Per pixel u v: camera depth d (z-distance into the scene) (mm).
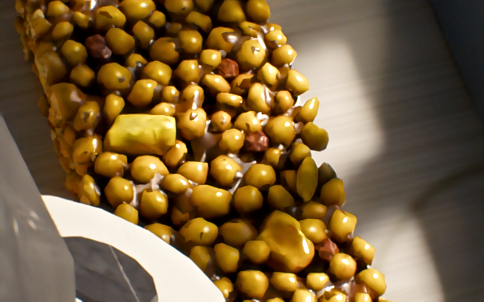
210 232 176
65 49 188
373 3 223
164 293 105
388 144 210
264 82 188
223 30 193
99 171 180
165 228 177
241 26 193
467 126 213
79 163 181
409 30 221
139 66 190
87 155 181
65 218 109
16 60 211
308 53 217
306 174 181
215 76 188
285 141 184
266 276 174
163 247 113
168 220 194
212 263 174
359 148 209
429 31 222
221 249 174
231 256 174
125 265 106
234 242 176
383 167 207
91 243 106
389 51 219
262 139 184
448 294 197
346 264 174
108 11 192
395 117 212
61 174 201
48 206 110
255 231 178
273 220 177
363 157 208
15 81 209
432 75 217
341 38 219
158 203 178
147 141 182
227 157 183
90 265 104
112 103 184
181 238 176
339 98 213
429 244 201
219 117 186
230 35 192
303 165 182
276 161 183
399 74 217
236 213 195
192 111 185
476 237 203
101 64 192
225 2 196
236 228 177
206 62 190
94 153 181
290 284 172
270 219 178
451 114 214
